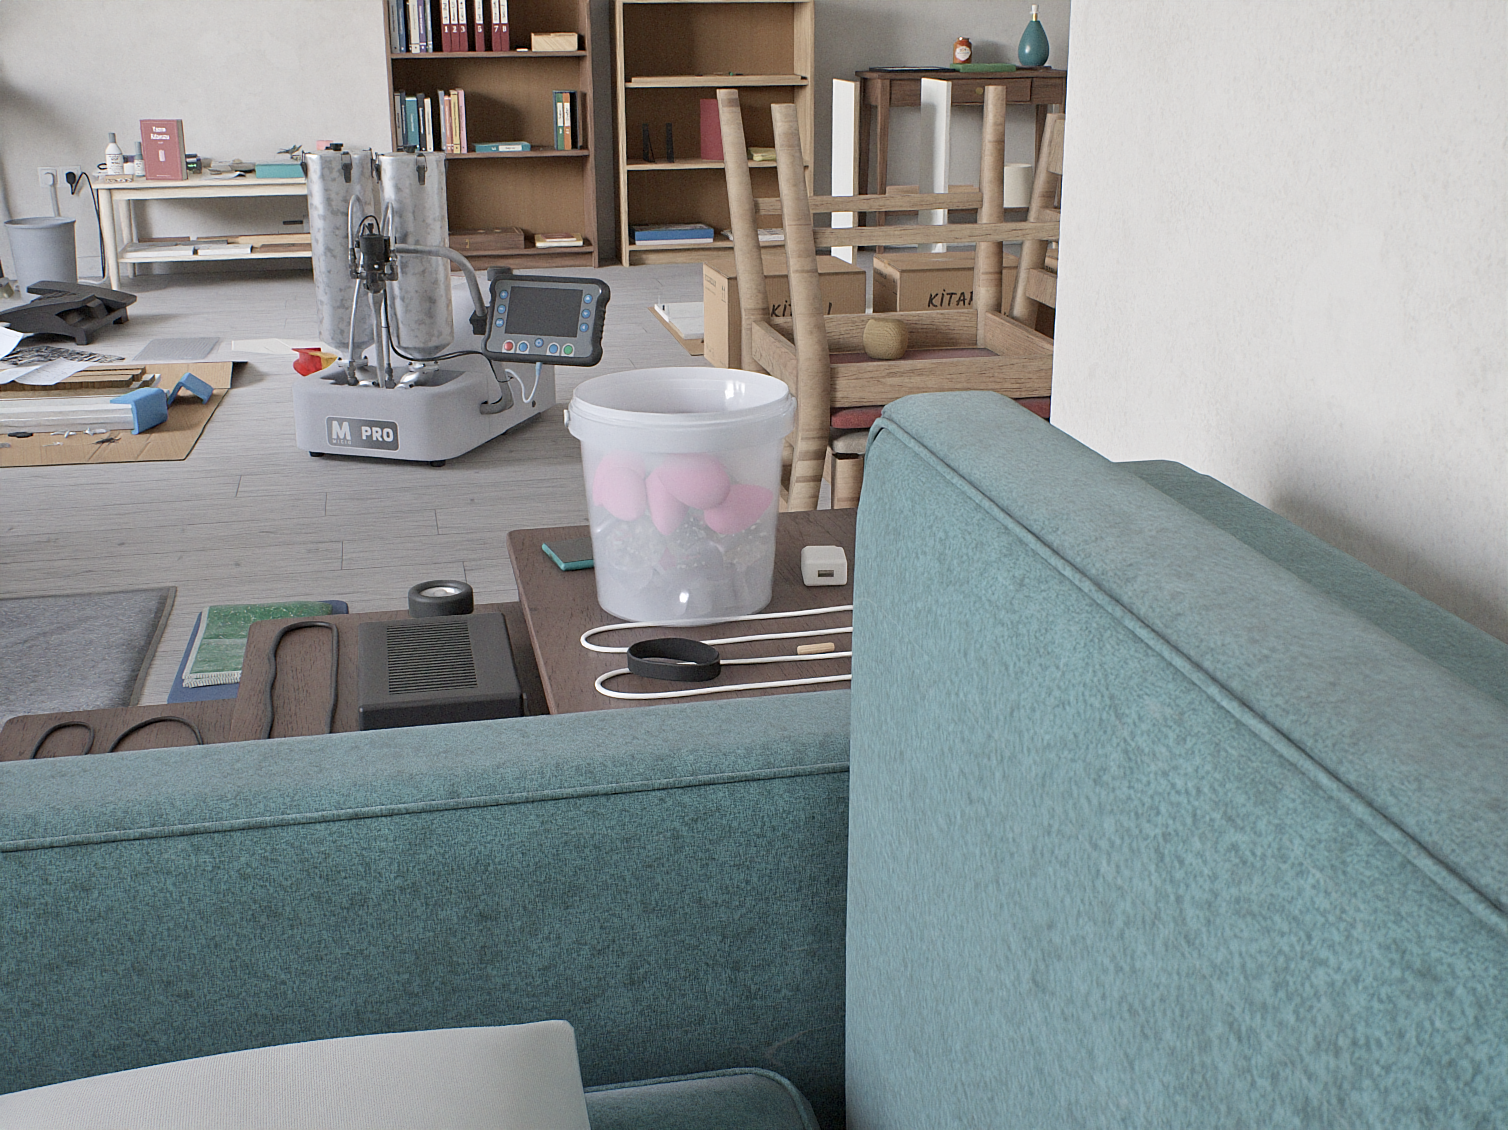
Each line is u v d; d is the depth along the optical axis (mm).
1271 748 540
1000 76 7134
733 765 1069
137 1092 839
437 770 1048
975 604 760
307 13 6825
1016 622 714
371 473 4054
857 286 5045
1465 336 850
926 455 866
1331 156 958
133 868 991
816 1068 1124
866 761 950
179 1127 802
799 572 1591
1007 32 7442
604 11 7062
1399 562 921
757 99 7286
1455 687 541
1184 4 1117
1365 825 490
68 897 986
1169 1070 565
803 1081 1125
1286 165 1006
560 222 7270
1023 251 2893
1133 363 1233
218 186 6441
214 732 1545
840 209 2795
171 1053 1021
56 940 988
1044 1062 674
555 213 7254
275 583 3296
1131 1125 595
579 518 3698
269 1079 856
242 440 4361
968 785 757
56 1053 1007
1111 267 1259
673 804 1054
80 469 4100
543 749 1075
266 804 1015
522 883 1039
